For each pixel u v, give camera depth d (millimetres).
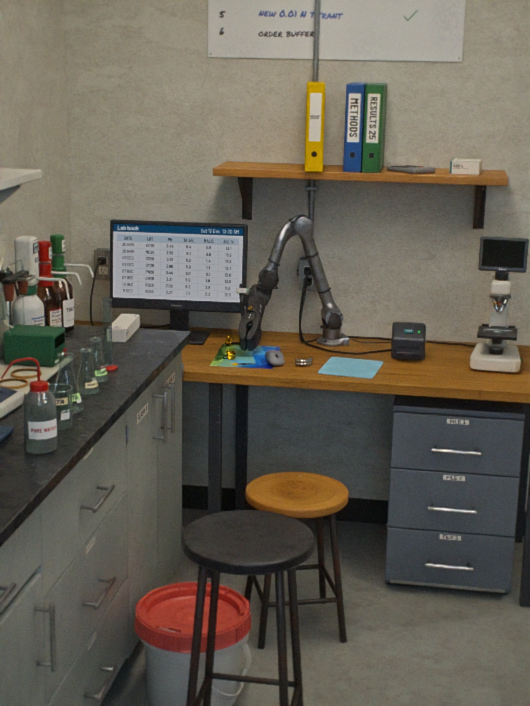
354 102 3778
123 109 4163
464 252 4096
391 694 3240
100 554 2857
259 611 3703
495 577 3771
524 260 3721
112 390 2975
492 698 3232
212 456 3812
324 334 4090
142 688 3246
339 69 4005
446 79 3956
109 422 2756
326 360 3883
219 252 4051
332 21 3963
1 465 2426
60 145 4147
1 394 2793
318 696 3223
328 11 3957
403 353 3854
